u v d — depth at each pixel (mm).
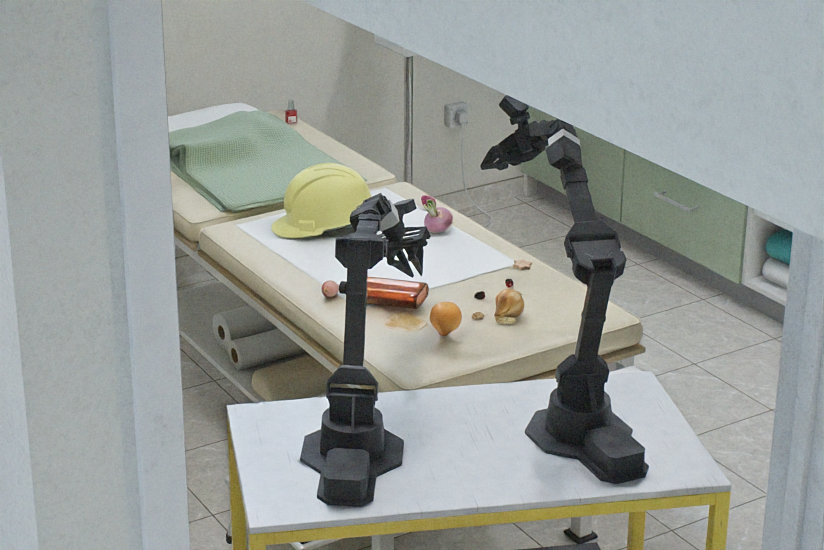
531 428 3371
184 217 4526
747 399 4870
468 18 792
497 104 6205
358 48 5822
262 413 3473
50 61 1526
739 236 5315
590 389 3292
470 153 6219
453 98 6096
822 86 596
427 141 6103
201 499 4440
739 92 635
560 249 5908
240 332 4659
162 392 1692
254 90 5672
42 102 1535
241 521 3589
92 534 1723
